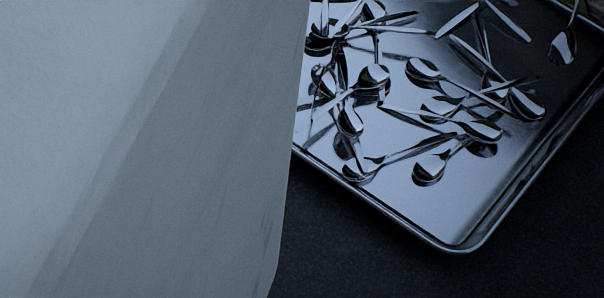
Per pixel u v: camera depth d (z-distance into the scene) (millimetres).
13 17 80
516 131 1715
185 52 91
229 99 111
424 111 1715
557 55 1764
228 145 118
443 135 1706
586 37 1789
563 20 1803
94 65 83
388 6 1812
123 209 91
